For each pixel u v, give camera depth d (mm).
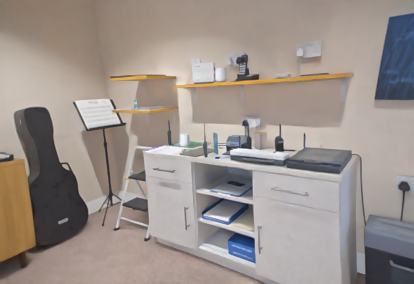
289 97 1998
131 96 2898
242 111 2220
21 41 2466
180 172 2025
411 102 1652
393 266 1570
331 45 1808
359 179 1853
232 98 2250
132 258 2183
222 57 2238
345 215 1590
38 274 2122
